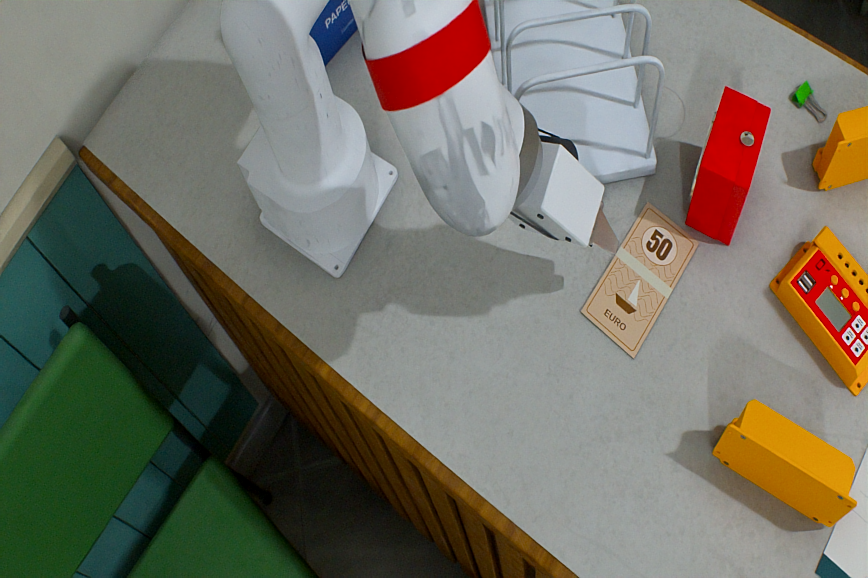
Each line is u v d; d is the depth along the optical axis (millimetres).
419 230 815
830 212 756
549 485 692
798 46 843
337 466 1694
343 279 805
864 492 643
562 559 664
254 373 1586
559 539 672
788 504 651
